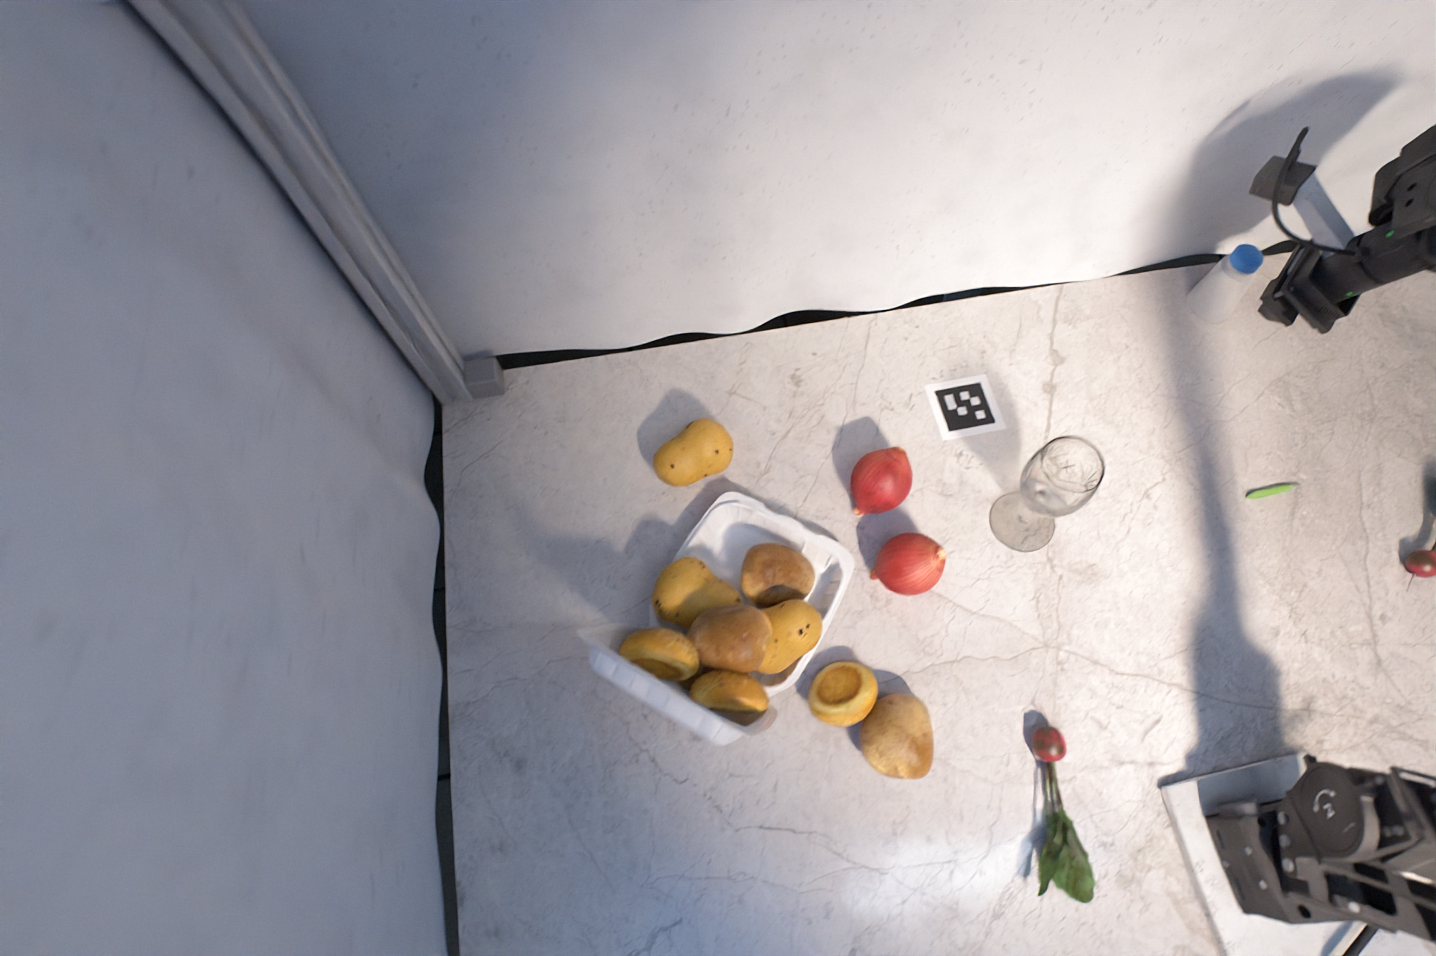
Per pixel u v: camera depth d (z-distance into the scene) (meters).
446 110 0.675
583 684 0.847
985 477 0.948
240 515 0.533
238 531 0.523
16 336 0.390
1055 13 0.689
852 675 0.813
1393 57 0.820
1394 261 0.725
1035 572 0.897
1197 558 0.903
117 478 0.417
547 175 0.753
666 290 0.952
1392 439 0.968
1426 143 0.715
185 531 0.463
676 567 0.815
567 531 0.920
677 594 0.799
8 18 0.457
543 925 0.750
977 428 0.975
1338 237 0.761
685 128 0.733
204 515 0.487
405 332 0.857
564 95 0.675
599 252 0.859
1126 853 0.774
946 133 0.794
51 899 0.373
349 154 0.697
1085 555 0.906
